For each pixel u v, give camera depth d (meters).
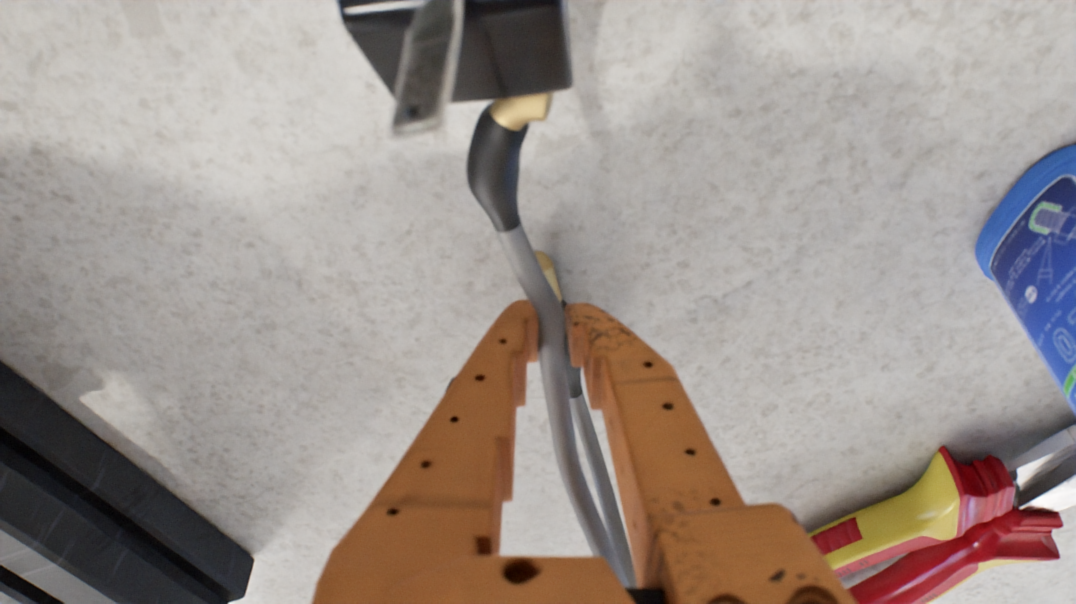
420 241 0.218
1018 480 0.268
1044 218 0.196
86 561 0.248
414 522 0.122
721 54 0.185
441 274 0.226
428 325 0.238
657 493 0.126
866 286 0.228
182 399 0.257
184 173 0.205
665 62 0.187
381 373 0.250
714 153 0.202
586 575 0.102
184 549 0.282
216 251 0.221
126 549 0.261
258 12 0.179
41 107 0.194
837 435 0.268
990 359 0.246
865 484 0.285
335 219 0.214
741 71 0.188
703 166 0.204
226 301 0.232
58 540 0.242
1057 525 0.273
